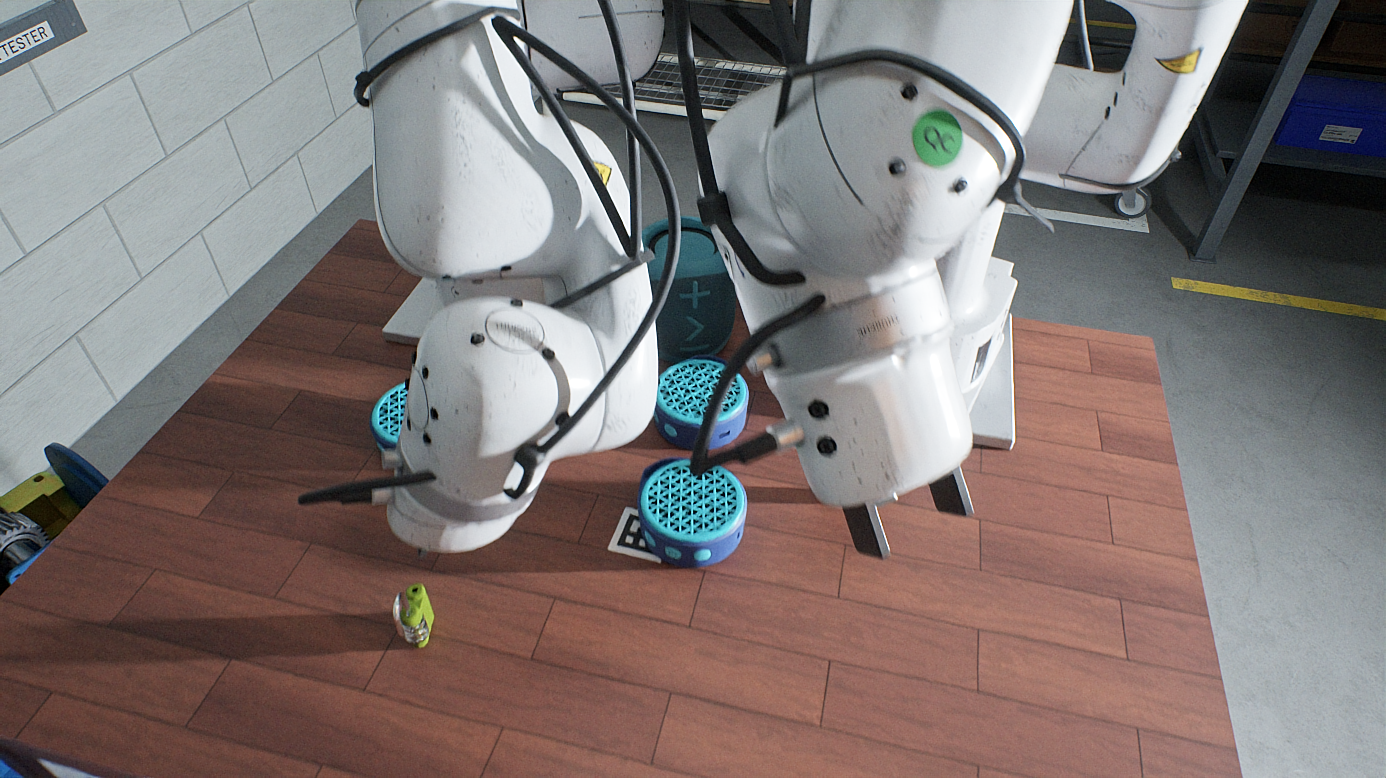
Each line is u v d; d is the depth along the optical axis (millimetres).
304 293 904
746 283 336
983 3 275
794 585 650
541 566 661
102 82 1829
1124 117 539
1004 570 660
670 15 3720
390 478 418
